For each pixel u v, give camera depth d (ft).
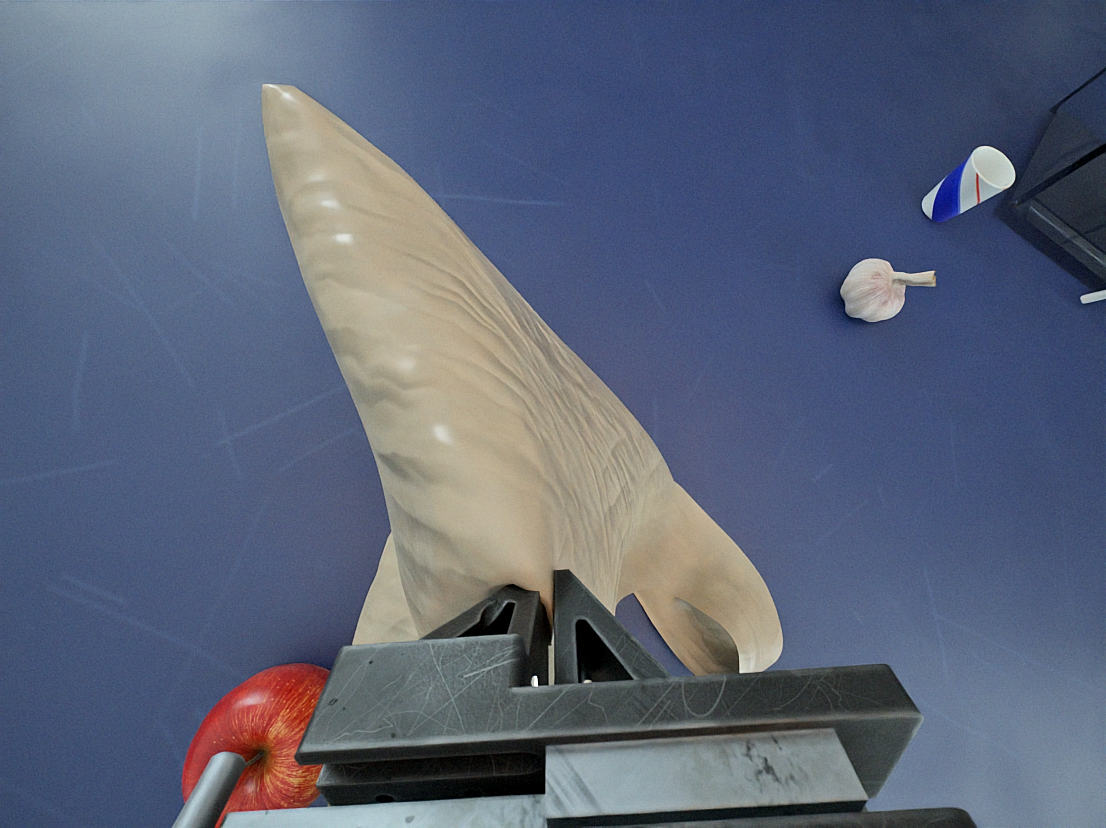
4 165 1.096
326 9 1.373
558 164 1.377
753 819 0.173
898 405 1.370
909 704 0.203
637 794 0.190
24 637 0.880
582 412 0.699
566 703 0.216
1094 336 1.586
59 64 1.183
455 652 0.243
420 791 0.229
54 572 0.913
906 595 1.219
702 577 1.093
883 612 1.196
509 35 1.471
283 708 0.746
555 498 0.434
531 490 0.401
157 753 0.870
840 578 1.199
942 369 1.433
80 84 1.180
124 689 0.886
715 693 0.214
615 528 0.702
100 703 0.874
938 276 1.530
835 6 1.798
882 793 1.081
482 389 0.445
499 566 0.363
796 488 1.242
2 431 0.958
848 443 1.306
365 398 0.480
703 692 0.215
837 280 1.450
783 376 1.325
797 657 1.127
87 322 1.040
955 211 1.522
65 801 0.831
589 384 0.817
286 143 0.531
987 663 1.210
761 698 0.211
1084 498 1.402
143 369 1.035
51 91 1.162
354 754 0.209
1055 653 1.252
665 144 1.469
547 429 0.504
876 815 0.172
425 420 0.414
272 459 1.035
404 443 0.435
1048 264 1.637
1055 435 1.445
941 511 1.303
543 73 1.456
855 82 1.705
